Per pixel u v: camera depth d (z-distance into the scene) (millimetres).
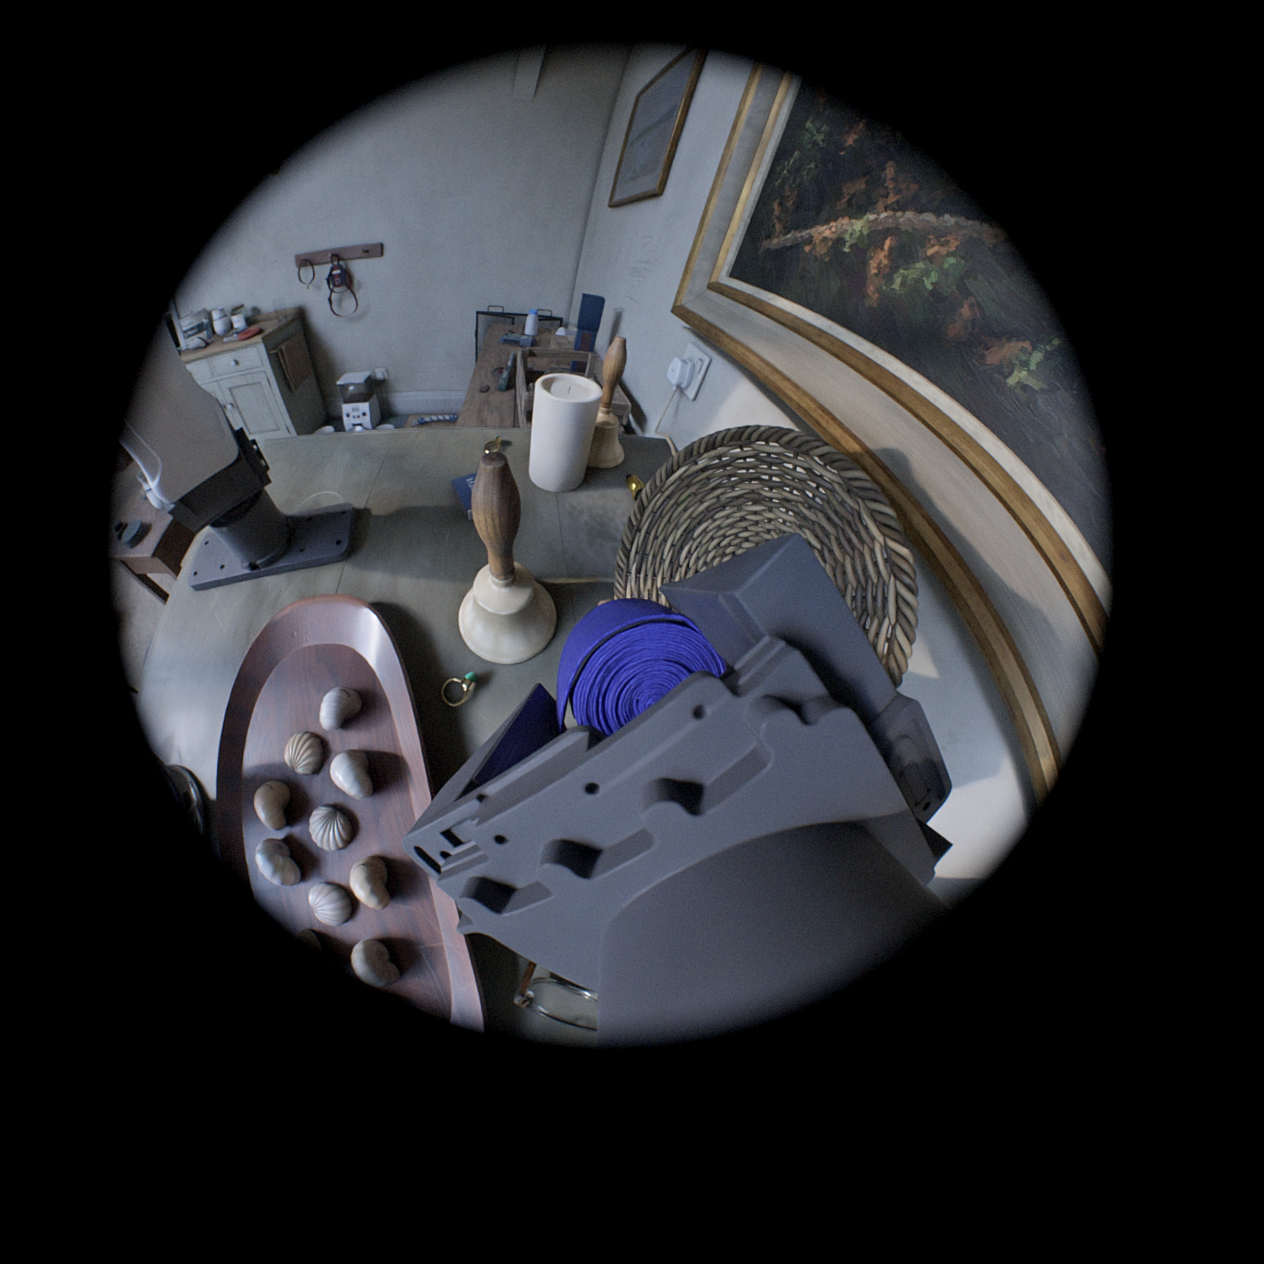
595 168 1063
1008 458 114
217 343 841
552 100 715
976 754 129
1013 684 95
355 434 349
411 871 115
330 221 872
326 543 235
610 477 399
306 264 979
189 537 544
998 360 108
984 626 119
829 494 139
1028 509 101
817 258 230
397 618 226
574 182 1112
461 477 321
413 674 203
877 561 115
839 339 227
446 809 52
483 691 211
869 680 58
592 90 692
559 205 1204
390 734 165
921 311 153
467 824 51
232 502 148
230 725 116
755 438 164
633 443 465
